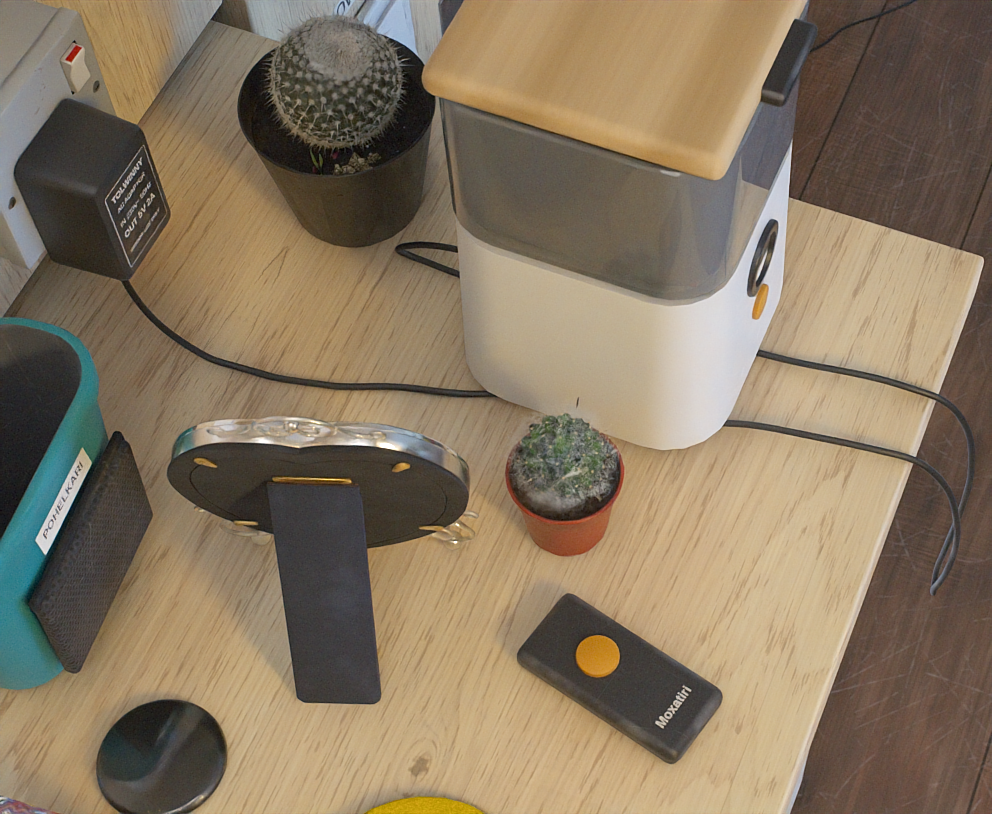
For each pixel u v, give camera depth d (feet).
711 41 2.430
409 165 3.047
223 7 3.552
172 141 3.333
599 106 2.369
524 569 2.889
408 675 2.794
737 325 2.815
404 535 2.784
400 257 3.203
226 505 2.644
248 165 3.306
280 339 3.111
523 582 2.877
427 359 3.093
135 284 3.167
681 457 2.998
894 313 3.151
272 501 2.522
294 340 3.110
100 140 2.640
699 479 2.977
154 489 2.957
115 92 3.116
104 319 3.129
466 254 2.742
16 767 2.711
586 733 2.748
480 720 2.757
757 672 2.802
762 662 2.810
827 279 3.187
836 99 7.265
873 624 6.078
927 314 3.151
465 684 2.787
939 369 3.093
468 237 2.698
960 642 6.047
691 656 2.815
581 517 2.765
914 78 7.326
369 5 3.974
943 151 7.132
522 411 3.041
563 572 2.887
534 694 2.779
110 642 2.817
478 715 2.761
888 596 6.132
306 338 3.113
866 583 2.892
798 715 2.766
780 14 2.457
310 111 2.955
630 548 2.910
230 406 3.041
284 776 2.708
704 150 2.334
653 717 2.717
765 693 2.784
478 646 2.820
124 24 3.073
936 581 3.420
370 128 2.985
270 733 2.743
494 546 2.910
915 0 7.536
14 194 2.639
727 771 2.719
